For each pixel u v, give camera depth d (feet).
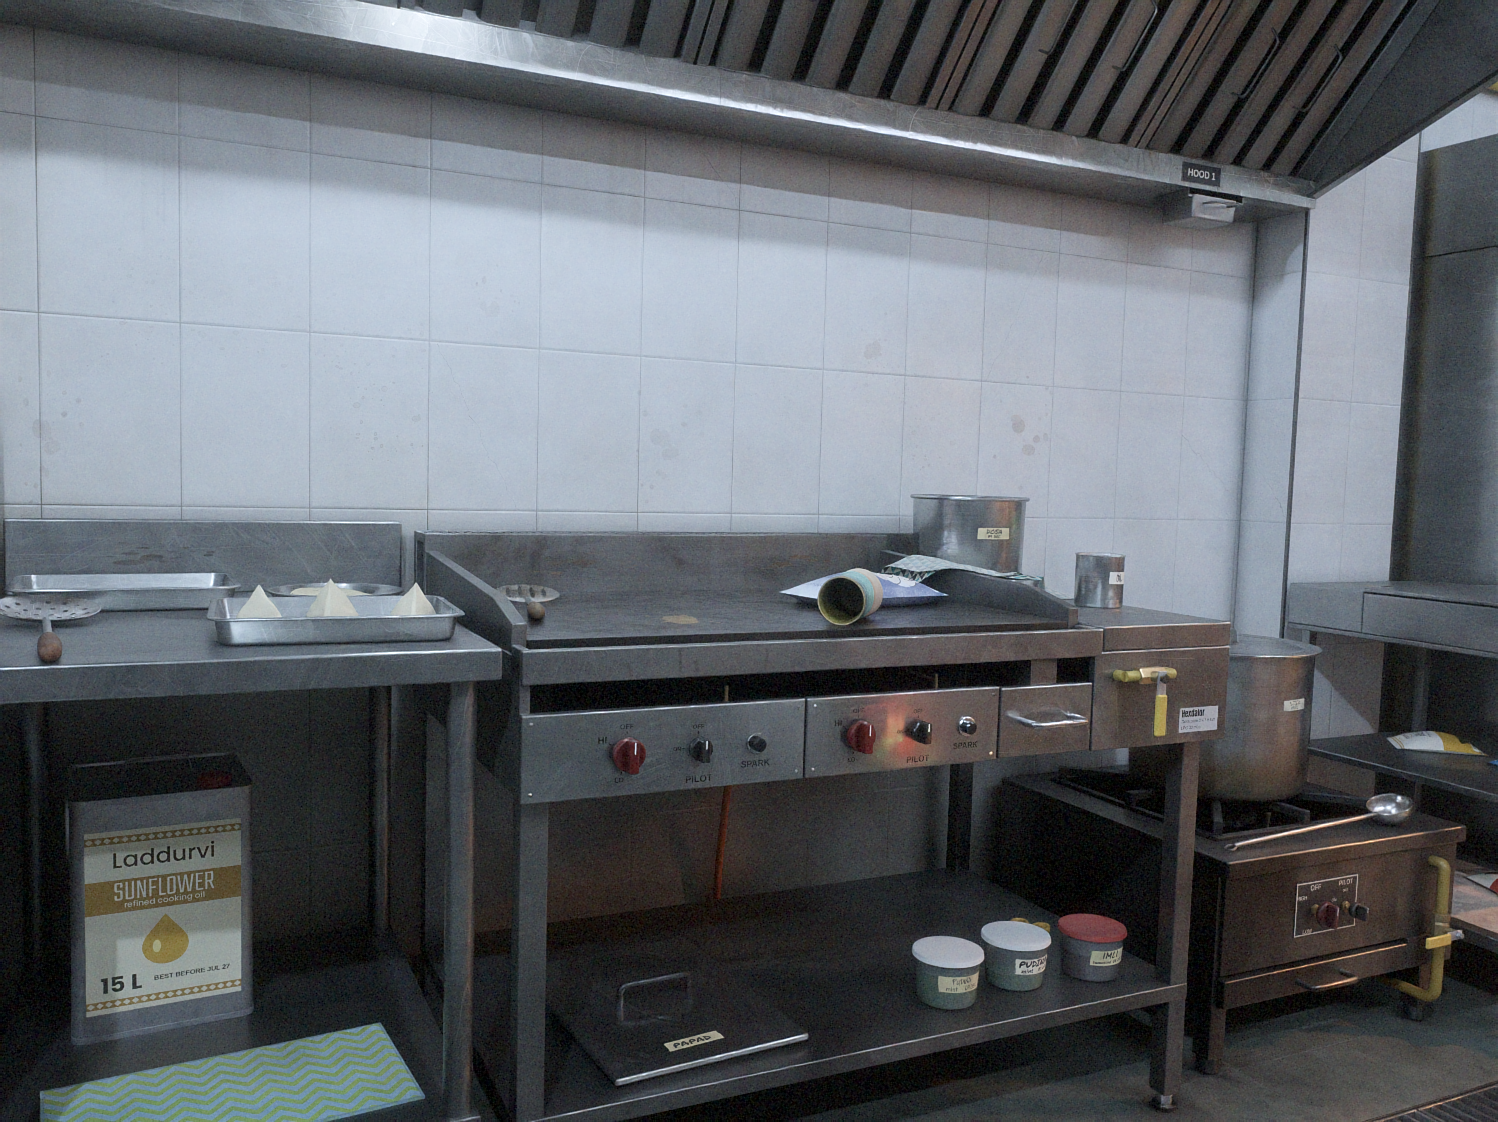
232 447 6.659
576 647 5.199
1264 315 9.780
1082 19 7.530
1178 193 8.760
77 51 6.194
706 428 7.878
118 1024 5.607
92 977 5.536
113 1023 5.596
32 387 6.227
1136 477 9.501
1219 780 7.988
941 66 7.477
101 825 5.506
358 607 5.522
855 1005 6.433
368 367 6.936
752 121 7.342
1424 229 10.462
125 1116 4.931
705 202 7.749
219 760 6.334
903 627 5.919
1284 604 9.630
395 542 6.943
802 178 8.033
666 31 6.759
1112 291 9.247
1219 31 7.904
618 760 5.047
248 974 5.884
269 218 6.647
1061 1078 7.236
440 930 7.076
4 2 5.756
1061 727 5.966
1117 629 6.245
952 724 5.839
